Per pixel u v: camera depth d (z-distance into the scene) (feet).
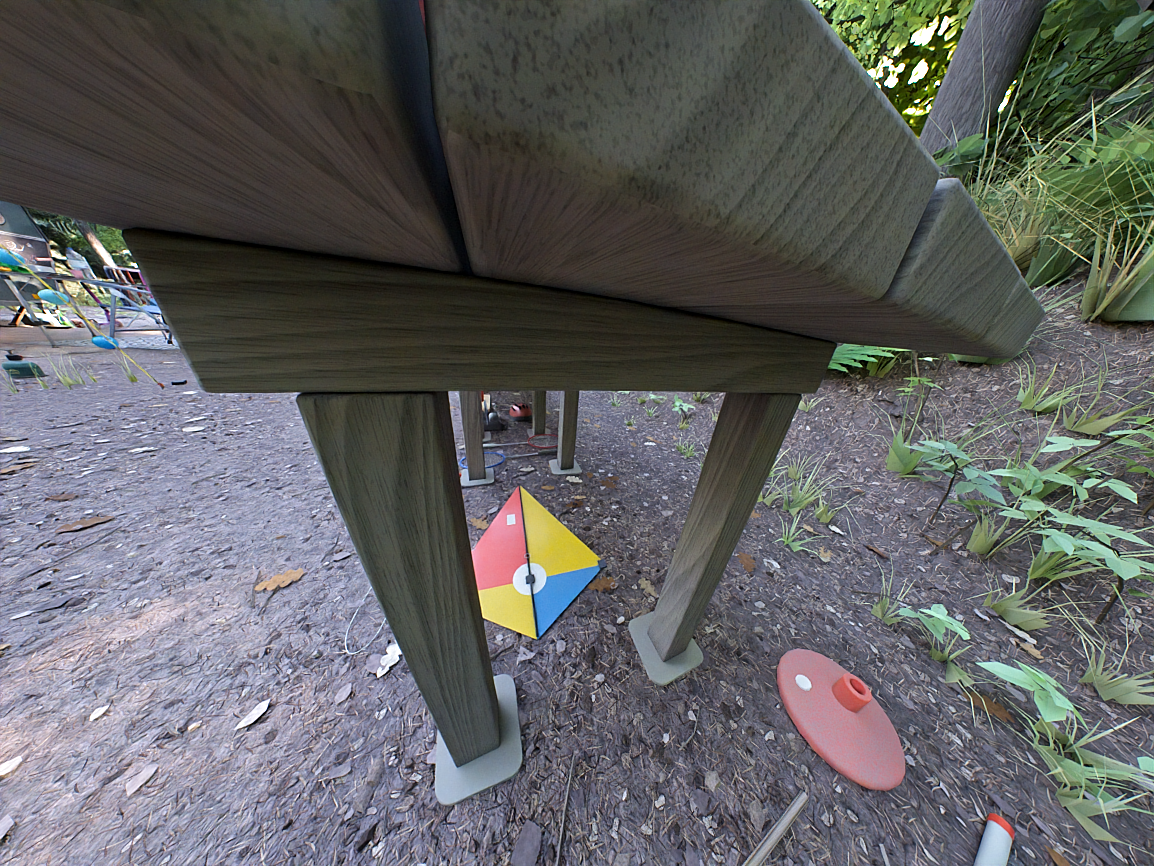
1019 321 0.548
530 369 0.570
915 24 7.250
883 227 0.236
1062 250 3.154
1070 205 3.229
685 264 0.252
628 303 0.598
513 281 0.499
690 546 1.457
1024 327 0.588
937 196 0.258
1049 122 8.727
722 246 0.192
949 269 0.310
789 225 0.191
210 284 0.334
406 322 0.445
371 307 0.417
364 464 0.507
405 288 0.425
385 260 0.390
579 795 1.208
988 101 3.644
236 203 0.194
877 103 0.177
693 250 0.209
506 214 0.177
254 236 0.299
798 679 1.656
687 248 0.206
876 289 0.275
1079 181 3.019
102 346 4.906
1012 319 0.519
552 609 2.070
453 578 0.719
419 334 0.460
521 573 2.343
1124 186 2.907
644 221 0.166
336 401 0.447
